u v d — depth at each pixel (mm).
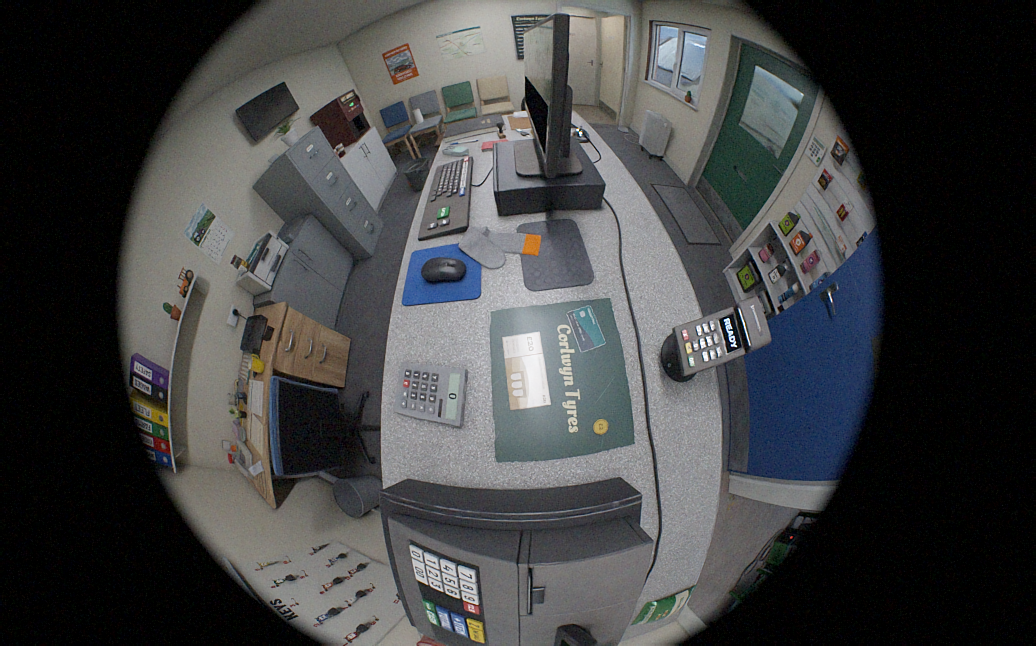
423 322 473
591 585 83
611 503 191
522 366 398
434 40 1440
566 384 371
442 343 445
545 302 451
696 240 1497
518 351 412
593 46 1981
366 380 1408
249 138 638
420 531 173
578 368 380
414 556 145
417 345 451
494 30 1388
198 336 449
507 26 1330
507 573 113
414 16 1012
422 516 213
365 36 1071
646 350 373
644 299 418
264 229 1085
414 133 2402
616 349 382
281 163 830
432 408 372
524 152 551
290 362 922
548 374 385
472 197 637
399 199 2326
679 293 408
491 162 722
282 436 459
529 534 180
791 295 588
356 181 1791
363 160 1850
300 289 1221
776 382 497
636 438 305
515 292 472
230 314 756
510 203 534
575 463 308
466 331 449
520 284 478
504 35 1464
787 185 471
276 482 638
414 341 456
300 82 872
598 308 424
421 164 2243
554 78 197
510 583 104
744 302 197
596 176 482
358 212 1713
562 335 412
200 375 407
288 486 686
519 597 88
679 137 1626
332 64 1151
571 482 292
